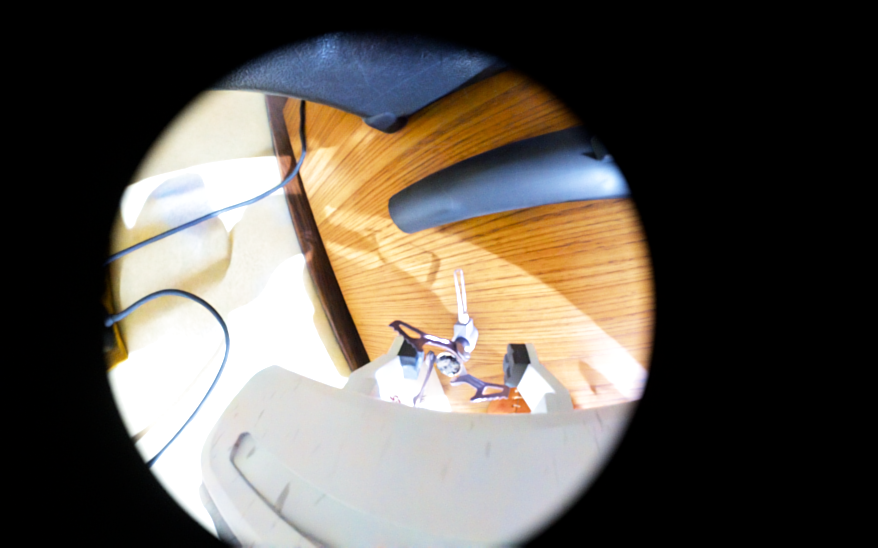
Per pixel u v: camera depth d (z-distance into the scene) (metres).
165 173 0.075
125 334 0.056
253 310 0.172
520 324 0.097
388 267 0.159
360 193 0.146
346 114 0.110
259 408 0.058
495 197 0.060
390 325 0.091
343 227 0.178
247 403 0.060
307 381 0.071
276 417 0.054
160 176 0.071
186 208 0.110
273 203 0.194
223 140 0.125
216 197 0.137
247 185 0.166
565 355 0.075
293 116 0.154
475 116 0.058
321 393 0.064
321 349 0.223
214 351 0.134
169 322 0.100
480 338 0.123
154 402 0.068
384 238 0.150
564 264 0.064
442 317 0.141
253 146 0.163
